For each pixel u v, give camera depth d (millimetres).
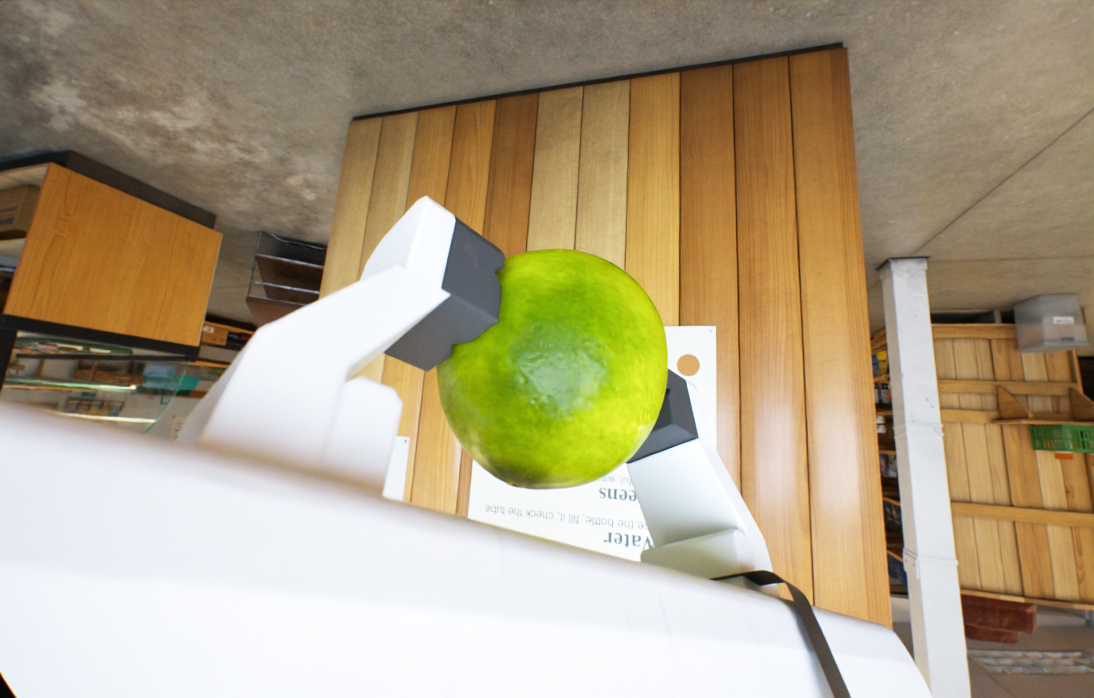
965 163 1684
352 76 1422
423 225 60
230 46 1333
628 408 70
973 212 2030
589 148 1332
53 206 1882
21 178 1994
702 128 1250
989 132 1513
